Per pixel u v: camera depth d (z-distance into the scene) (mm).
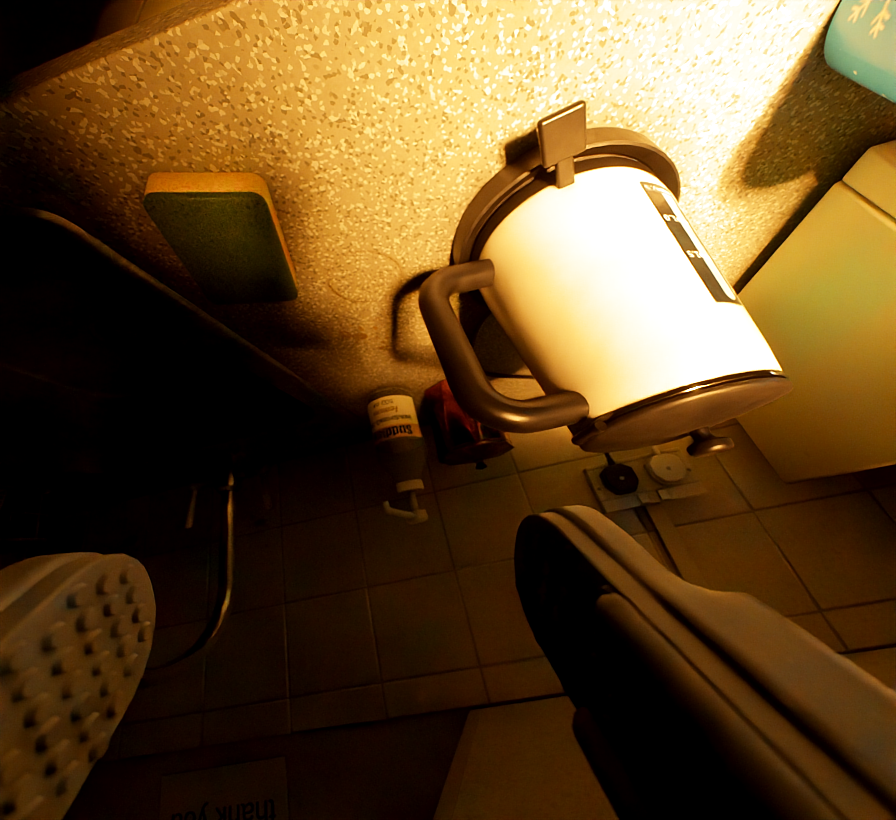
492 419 206
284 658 597
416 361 480
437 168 244
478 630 554
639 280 203
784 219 357
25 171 201
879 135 287
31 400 576
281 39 172
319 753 537
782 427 458
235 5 159
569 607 52
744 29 203
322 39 174
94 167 206
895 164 268
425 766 505
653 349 191
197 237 227
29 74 183
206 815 534
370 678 558
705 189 304
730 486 562
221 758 562
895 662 418
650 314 196
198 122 195
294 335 380
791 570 504
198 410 646
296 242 276
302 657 591
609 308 205
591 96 220
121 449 650
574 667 51
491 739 430
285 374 442
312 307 346
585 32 191
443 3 171
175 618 666
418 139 225
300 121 204
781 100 245
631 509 579
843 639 463
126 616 50
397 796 498
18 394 562
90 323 508
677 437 241
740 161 285
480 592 575
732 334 188
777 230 371
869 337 324
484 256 279
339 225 270
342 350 423
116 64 169
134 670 51
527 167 238
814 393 397
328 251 290
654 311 195
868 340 326
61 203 220
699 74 220
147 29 170
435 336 233
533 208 241
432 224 285
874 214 289
